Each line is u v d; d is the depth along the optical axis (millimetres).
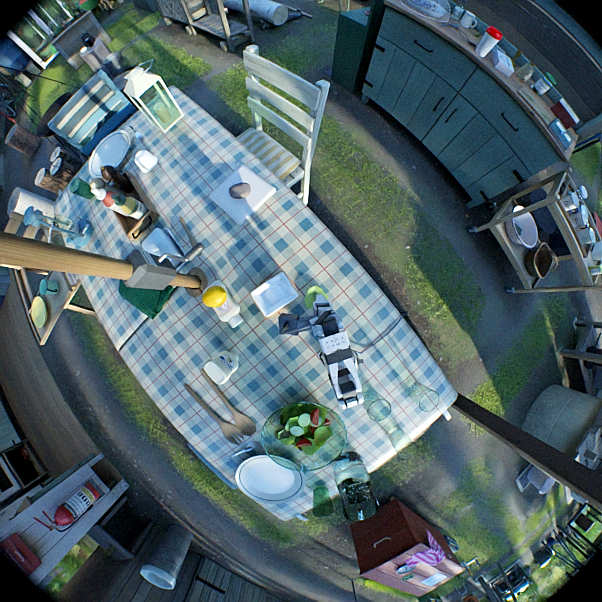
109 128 795
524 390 1329
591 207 1371
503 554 1229
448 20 542
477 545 1259
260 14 1278
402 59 843
